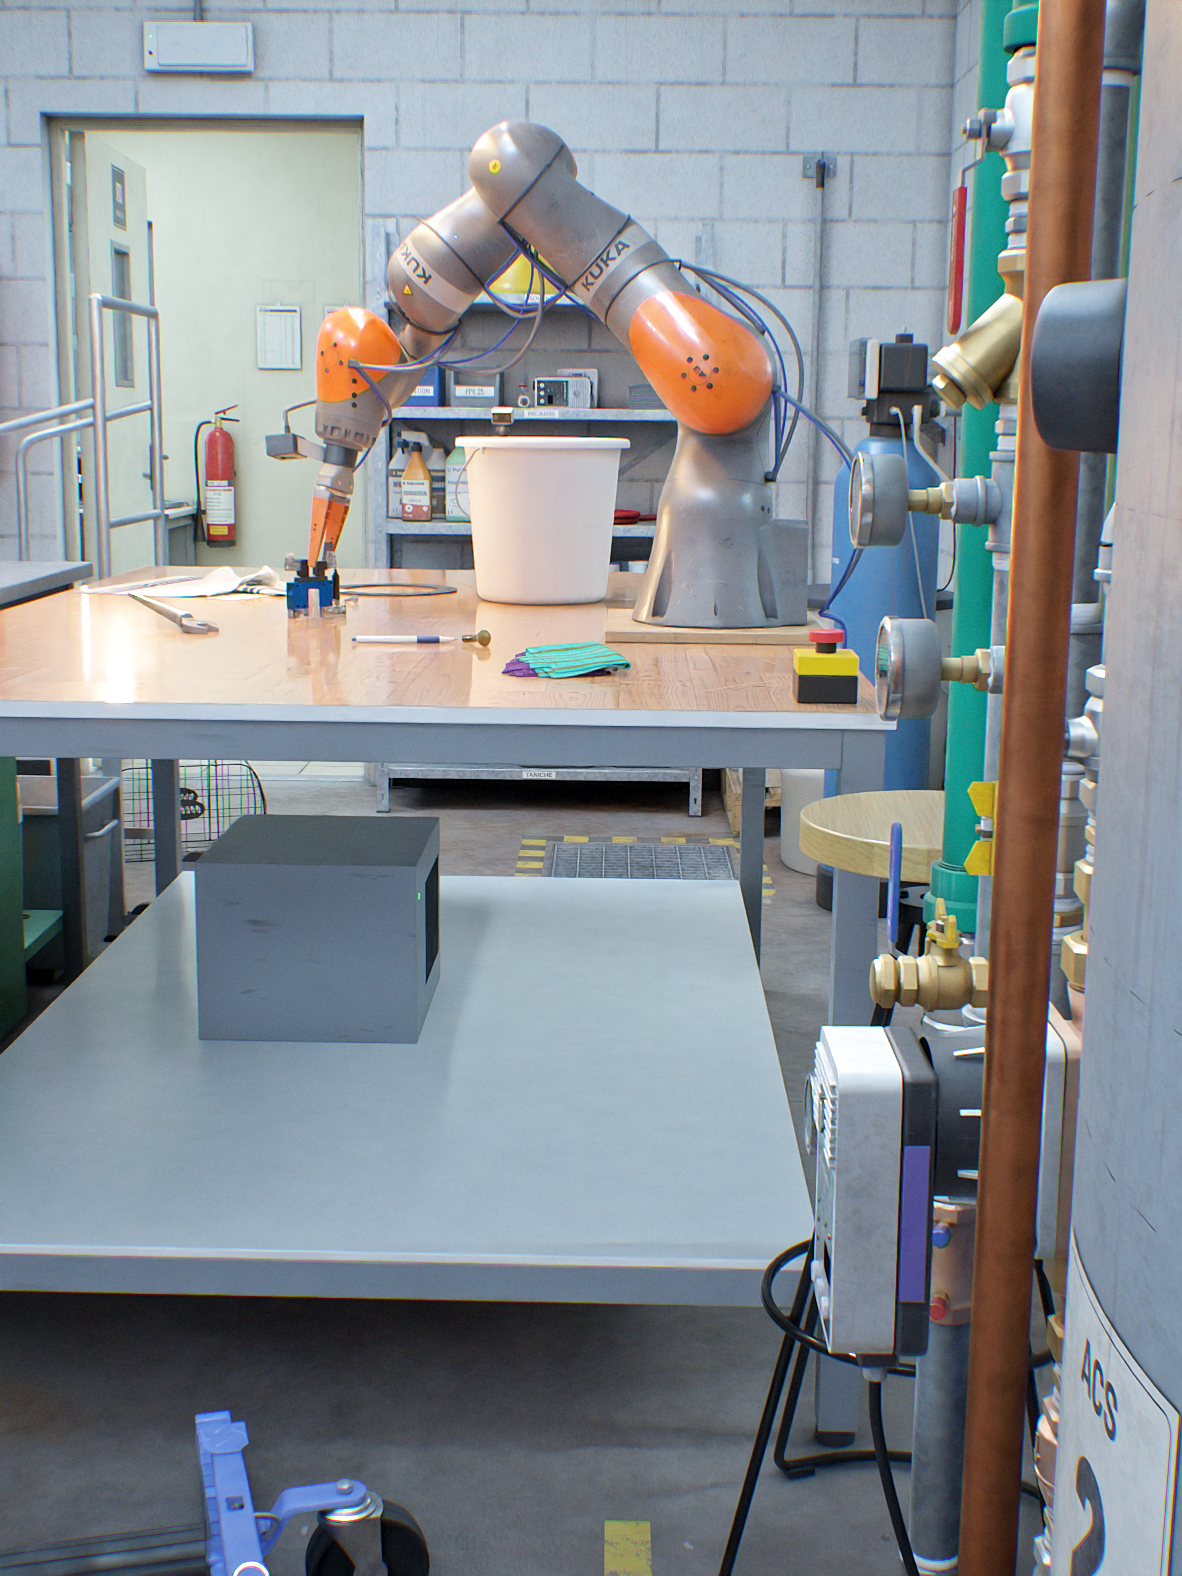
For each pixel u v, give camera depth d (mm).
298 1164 2518
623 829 5704
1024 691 840
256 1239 2288
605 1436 2308
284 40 5885
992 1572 916
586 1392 2412
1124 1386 583
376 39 5881
